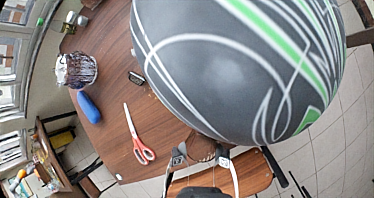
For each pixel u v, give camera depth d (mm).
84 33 375
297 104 59
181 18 54
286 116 65
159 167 376
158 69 79
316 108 64
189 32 55
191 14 51
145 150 377
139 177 406
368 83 622
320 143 885
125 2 322
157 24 62
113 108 381
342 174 817
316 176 921
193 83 70
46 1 237
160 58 72
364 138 691
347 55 688
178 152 211
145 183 1374
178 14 54
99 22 353
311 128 898
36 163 1052
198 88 70
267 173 272
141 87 347
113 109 382
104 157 435
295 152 960
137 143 370
